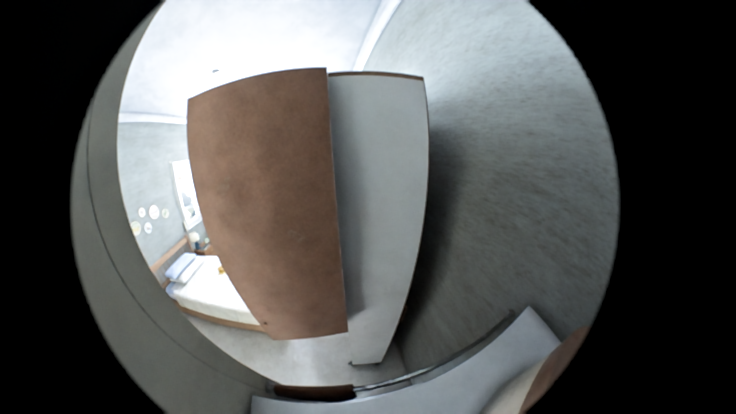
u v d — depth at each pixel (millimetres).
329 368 1026
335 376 935
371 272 552
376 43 969
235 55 867
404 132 392
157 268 1075
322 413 103
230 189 315
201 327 1143
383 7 500
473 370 121
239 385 106
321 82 286
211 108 239
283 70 255
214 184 300
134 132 627
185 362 51
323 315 520
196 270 1654
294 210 369
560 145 102
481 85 304
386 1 425
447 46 347
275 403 108
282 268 412
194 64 648
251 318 1248
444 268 680
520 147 244
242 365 150
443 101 533
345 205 463
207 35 392
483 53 216
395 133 394
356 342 783
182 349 61
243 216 343
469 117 421
